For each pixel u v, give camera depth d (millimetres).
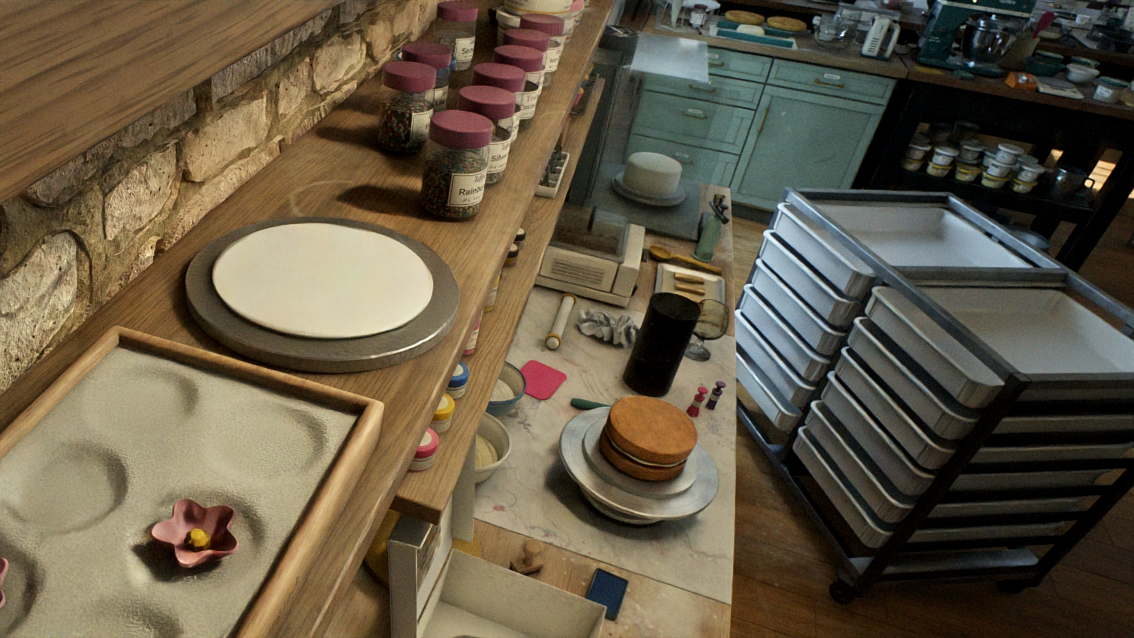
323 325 526
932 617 2063
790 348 2331
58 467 432
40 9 89
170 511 403
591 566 1244
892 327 1897
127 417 462
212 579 369
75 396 469
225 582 366
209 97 660
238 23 131
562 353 1692
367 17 963
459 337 535
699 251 1975
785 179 3773
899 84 3505
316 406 452
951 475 1750
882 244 2295
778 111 3620
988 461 1776
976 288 1946
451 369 524
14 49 87
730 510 1312
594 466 1292
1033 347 1840
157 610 351
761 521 2405
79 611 353
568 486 1385
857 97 3391
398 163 765
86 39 98
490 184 723
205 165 700
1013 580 2064
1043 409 1642
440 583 1131
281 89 790
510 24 995
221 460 430
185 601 353
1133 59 3455
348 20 908
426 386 496
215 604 351
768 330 2435
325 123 856
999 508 1886
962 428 1709
